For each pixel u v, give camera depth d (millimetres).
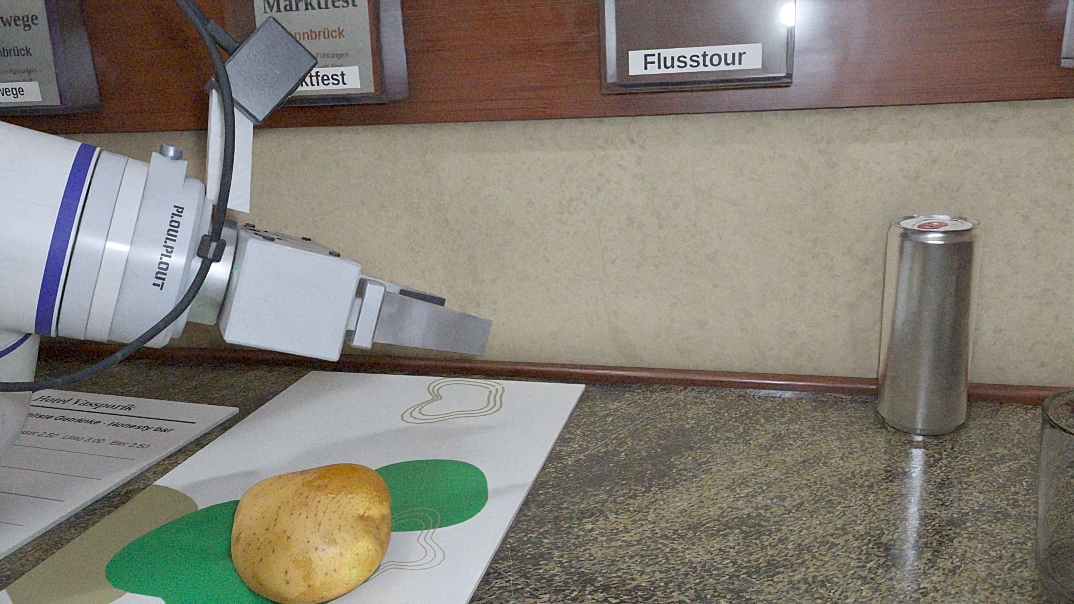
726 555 461
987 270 621
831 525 484
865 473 539
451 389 704
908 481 526
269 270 413
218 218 412
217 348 822
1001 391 629
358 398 696
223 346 823
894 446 572
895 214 626
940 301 551
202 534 506
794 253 654
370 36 653
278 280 415
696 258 675
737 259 667
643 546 473
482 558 465
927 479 528
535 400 672
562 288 713
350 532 420
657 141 656
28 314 400
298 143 738
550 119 673
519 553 473
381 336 453
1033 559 445
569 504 521
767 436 595
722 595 428
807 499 512
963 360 566
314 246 481
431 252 735
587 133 669
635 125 657
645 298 696
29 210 383
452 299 743
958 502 501
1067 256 605
